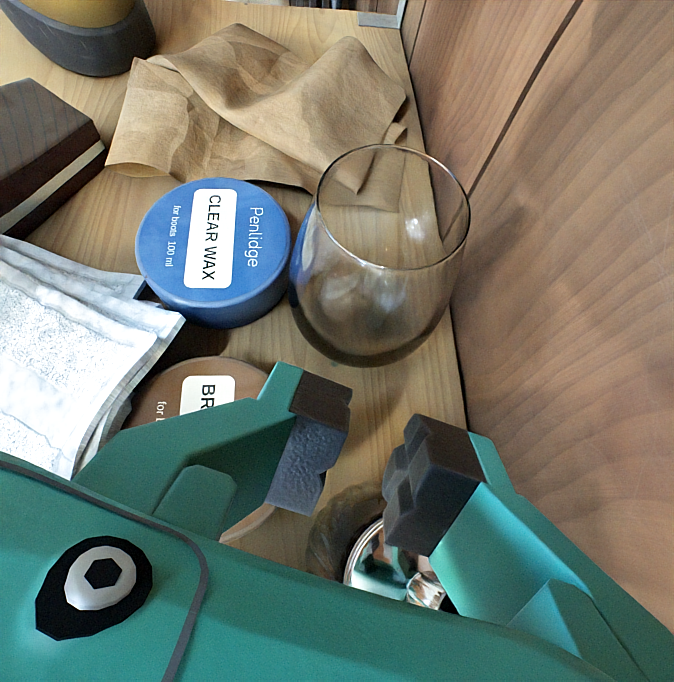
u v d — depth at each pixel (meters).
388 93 0.311
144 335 0.202
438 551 0.064
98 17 0.296
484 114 0.218
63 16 0.292
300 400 0.061
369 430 0.238
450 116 0.270
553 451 0.163
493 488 0.058
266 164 0.283
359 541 0.132
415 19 0.336
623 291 0.123
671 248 0.105
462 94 0.247
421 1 0.319
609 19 0.132
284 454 0.060
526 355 0.184
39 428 0.188
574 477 0.148
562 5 0.153
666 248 0.106
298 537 0.215
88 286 0.238
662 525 0.109
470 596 0.057
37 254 0.245
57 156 0.249
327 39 0.367
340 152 0.285
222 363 0.207
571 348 0.152
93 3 0.291
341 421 0.060
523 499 0.058
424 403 0.247
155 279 0.221
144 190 0.285
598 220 0.133
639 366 0.116
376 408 0.243
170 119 0.275
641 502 0.114
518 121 0.182
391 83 0.314
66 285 0.232
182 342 0.248
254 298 0.226
